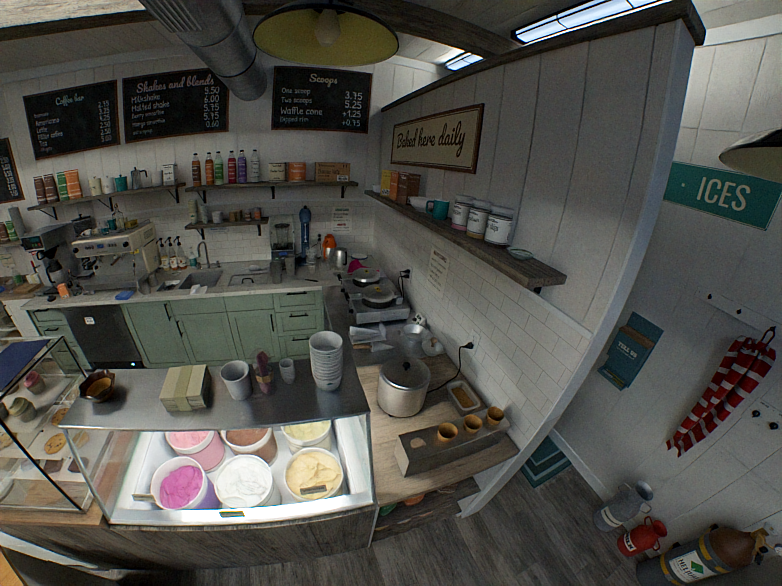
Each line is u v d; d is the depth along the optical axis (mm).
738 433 619
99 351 1727
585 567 902
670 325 1028
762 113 476
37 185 1283
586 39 482
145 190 1689
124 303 1678
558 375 773
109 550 531
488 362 1146
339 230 2661
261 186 2036
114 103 1402
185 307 1893
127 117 1507
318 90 1989
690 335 912
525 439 899
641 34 351
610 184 561
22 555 339
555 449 1742
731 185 659
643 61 373
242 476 859
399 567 1041
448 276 1449
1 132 1027
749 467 543
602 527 1074
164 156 1803
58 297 1469
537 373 866
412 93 1595
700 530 654
